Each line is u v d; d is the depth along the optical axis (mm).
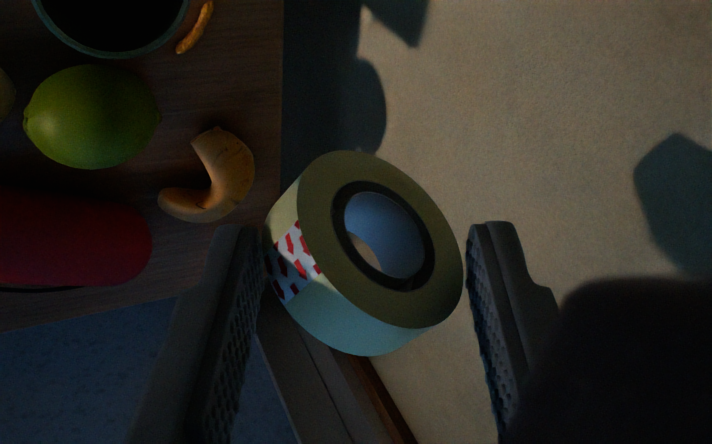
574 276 275
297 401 557
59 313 460
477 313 151
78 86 324
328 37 481
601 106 244
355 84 451
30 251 376
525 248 304
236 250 153
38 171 389
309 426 537
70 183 403
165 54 377
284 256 153
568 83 258
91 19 313
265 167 455
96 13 319
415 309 155
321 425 539
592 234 261
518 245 150
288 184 650
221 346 126
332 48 477
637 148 231
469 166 335
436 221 179
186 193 432
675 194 220
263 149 445
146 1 322
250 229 161
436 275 167
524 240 303
